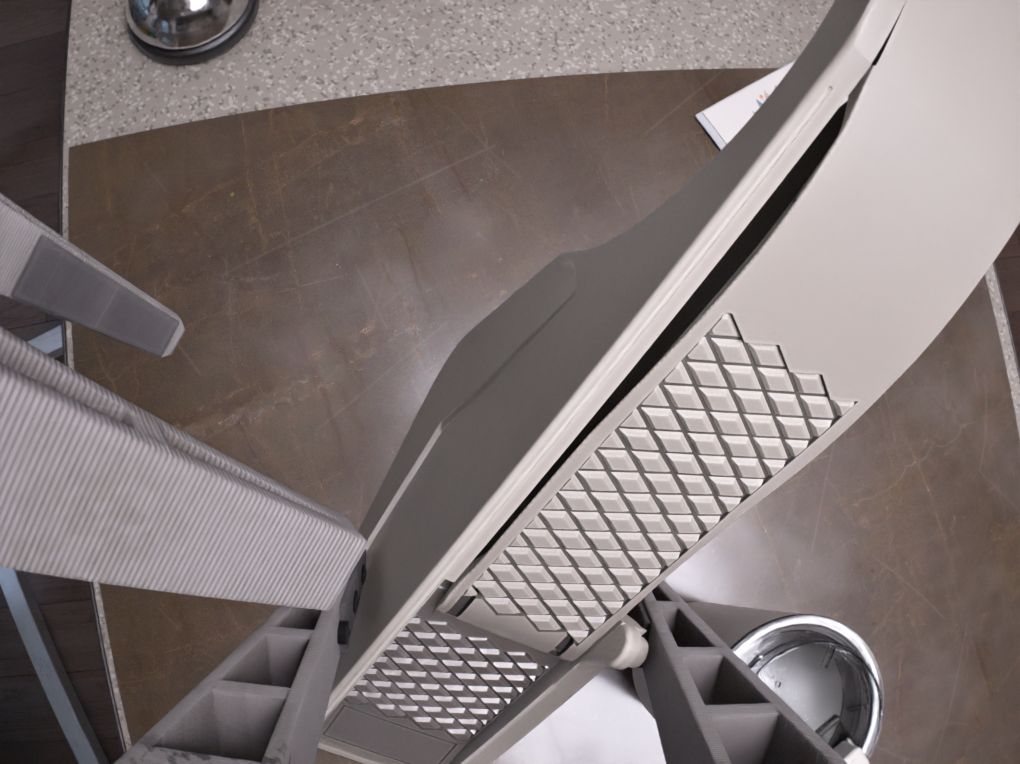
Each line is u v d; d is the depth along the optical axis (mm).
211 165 420
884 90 69
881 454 444
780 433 91
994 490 452
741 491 97
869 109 69
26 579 1111
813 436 91
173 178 417
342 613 112
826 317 80
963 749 425
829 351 83
